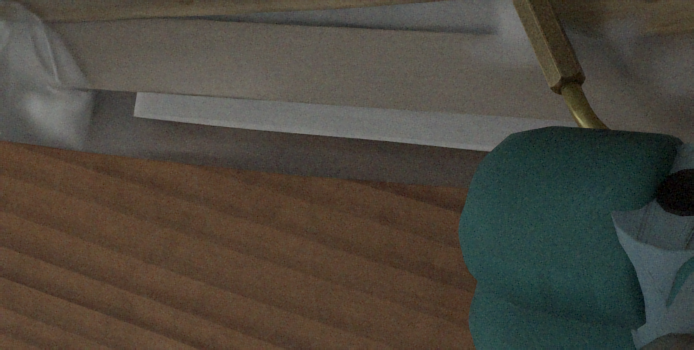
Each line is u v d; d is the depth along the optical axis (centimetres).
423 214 21.8
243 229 23.0
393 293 21.9
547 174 14.1
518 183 14.2
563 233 13.9
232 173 23.2
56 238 24.4
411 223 21.9
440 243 21.7
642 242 13.1
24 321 24.4
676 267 13.1
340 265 22.3
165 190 23.6
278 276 22.7
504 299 14.9
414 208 21.9
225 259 23.1
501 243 14.3
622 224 13.4
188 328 23.2
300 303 22.5
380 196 22.1
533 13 19.5
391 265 21.9
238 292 22.9
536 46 19.5
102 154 24.2
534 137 14.6
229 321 22.9
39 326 24.3
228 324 22.9
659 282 13.3
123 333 23.6
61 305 24.2
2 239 24.8
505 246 14.3
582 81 19.2
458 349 21.4
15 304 24.5
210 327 23.0
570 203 13.9
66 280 24.2
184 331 23.2
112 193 24.0
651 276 13.4
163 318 23.4
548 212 14.0
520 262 14.2
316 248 22.5
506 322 16.1
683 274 12.9
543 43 19.3
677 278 13.0
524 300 14.6
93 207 24.2
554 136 14.6
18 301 24.5
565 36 19.4
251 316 22.8
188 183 23.5
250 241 22.9
